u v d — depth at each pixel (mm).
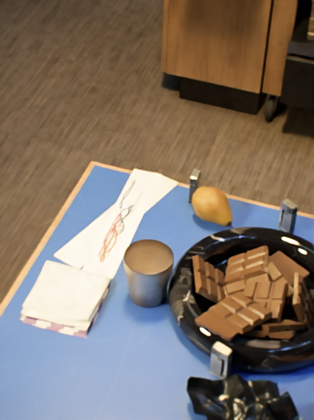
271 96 3279
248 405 1461
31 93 3381
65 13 3773
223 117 3317
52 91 3394
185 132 3249
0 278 2729
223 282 1665
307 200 3016
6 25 3695
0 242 2835
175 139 3219
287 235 1709
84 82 3441
